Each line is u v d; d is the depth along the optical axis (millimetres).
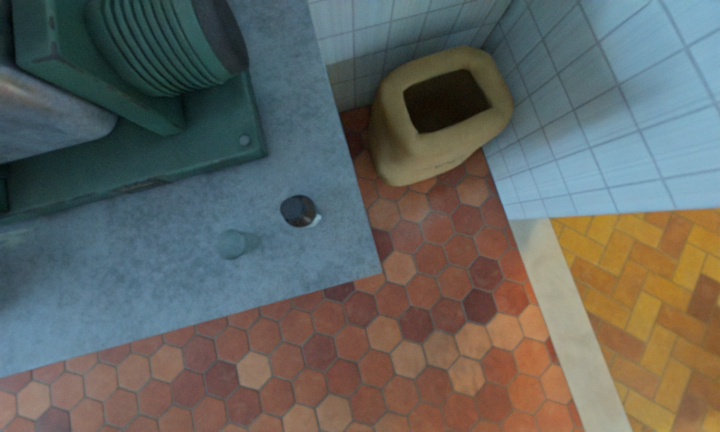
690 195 544
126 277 376
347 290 1180
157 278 375
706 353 1116
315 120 409
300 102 414
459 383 1114
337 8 708
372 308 1167
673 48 510
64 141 288
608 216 1213
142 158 367
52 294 374
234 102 378
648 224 1204
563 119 790
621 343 1127
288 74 422
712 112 481
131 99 281
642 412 1085
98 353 1157
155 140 371
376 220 1228
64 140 286
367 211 1237
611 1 589
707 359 1112
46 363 360
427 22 852
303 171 396
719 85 464
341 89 1110
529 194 1028
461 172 1257
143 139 372
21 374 1147
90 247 384
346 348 1142
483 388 1109
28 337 365
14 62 212
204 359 1145
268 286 371
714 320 1136
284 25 436
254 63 426
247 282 372
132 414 1116
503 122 779
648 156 599
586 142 738
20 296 374
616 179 684
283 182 394
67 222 390
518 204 1113
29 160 369
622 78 609
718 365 1108
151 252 381
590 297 1159
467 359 1128
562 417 1087
